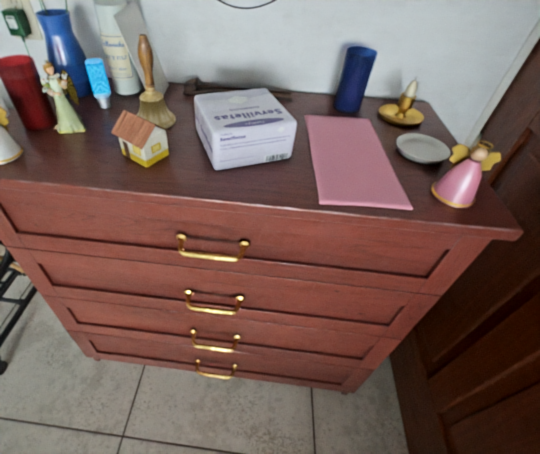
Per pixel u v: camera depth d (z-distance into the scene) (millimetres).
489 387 682
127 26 603
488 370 676
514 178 677
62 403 1011
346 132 627
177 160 545
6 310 1232
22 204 553
